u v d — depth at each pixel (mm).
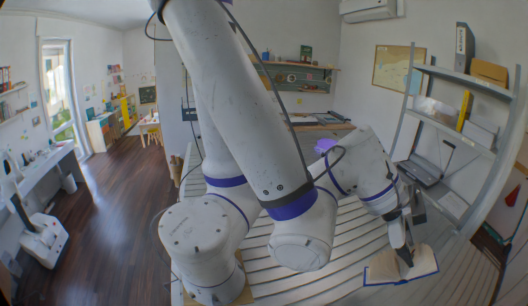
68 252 867
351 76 2060
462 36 484
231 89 204
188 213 354
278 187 229
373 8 1260
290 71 2147
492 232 947
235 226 386
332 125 2031
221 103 209
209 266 302
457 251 430
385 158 292
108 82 3312
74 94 2073
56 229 807
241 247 591
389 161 295
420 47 1027
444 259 425
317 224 240
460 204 728
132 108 4353
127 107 3951
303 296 423
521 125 291
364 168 295
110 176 2199
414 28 1026
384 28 1365
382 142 1697
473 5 383
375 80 1673
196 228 320
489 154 436
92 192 1782
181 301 367
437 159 1055
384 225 673
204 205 382
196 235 305
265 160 222
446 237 525
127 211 1671
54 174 1512
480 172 652
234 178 418
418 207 251
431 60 949
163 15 193
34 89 948
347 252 568
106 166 2424
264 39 1917
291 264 246
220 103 209
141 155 2902
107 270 946
